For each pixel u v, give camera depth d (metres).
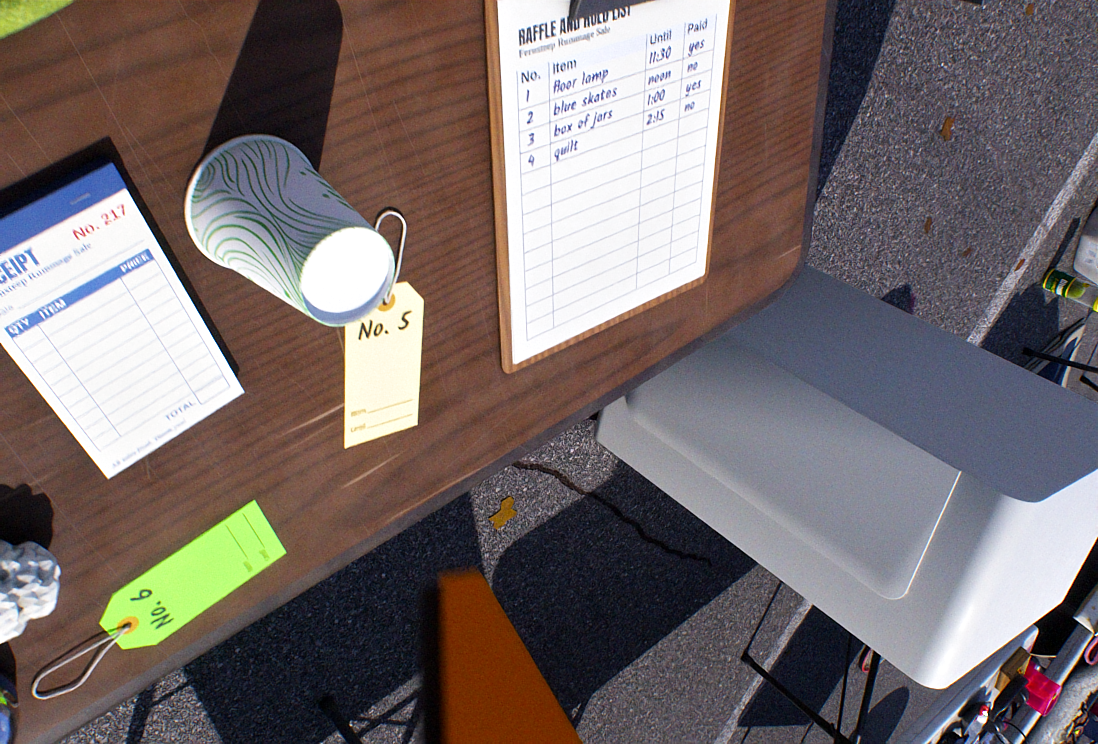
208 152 0.518
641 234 0.769
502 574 2.173
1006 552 1.439
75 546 0.578
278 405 0.626
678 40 0.696
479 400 0.745
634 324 0.825
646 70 0.690
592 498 2.262
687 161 0.764
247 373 0.599
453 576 0.079
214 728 1.812
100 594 0.606
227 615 0.682
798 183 0.883
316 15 0.521
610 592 2.520
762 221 0.875
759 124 0.807
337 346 0.634
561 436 2.075
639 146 0.721
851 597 1.639
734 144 0.798
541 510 2.155
